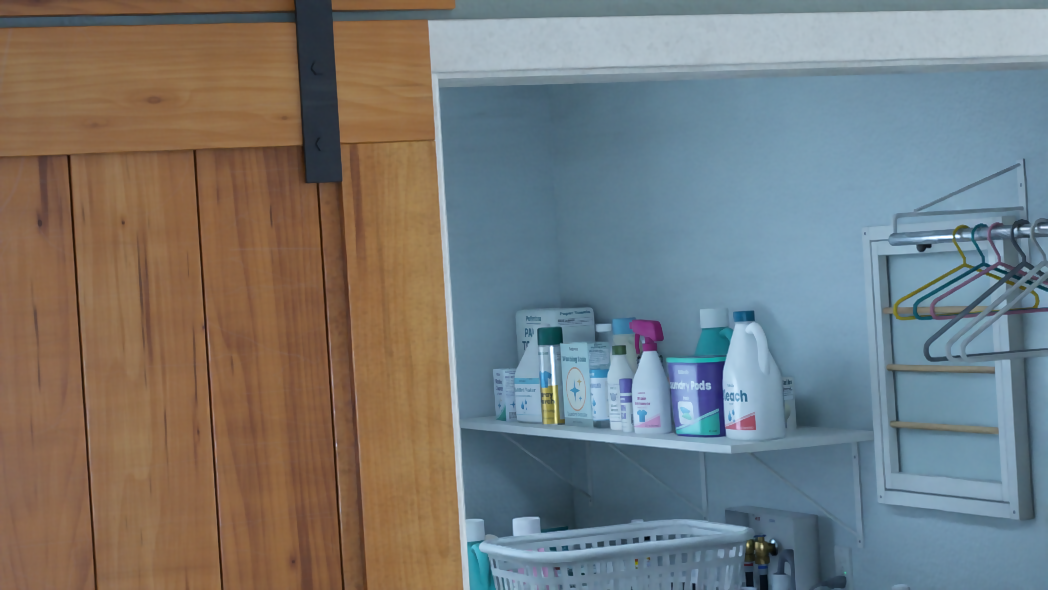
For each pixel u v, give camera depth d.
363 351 2.611
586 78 2.831
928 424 5.065
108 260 2.517
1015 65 3.050
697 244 6.027
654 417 5.622
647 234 6.280
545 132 6.792
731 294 5.880
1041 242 4.706
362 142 2.614
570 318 6.513
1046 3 3.016
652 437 5.528
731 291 5.880
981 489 4.889
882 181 5.222
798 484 5.637
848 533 5.443
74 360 2.502
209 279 2.558
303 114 2.583
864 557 5.385
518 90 6.763
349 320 2.607
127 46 2.515
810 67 2.886
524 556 5.103
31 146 2.476
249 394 2.574
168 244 2.542
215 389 2.559
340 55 2.605
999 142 4.814
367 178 2.615
